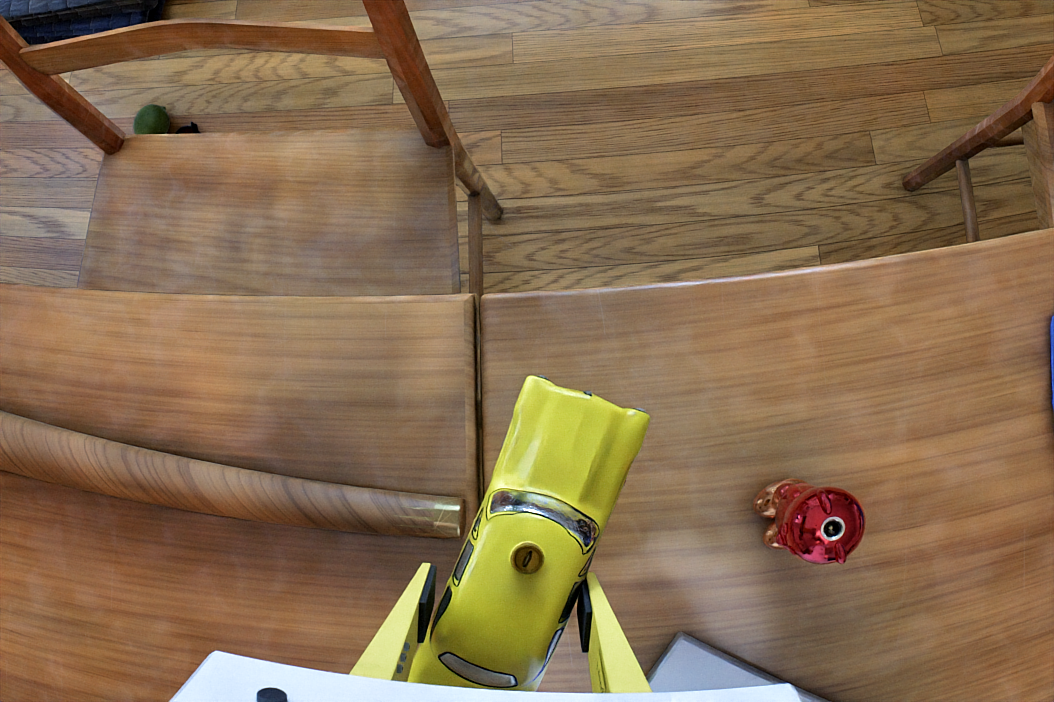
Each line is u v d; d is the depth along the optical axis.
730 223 1.175
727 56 1.306
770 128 1.237
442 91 1.349
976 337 0.397
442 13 1.421
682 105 1.278
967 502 0.352
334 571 0.386
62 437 0.411
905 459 0.373
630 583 0.366
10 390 0.456
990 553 0.334
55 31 1.468
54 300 0.484
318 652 0.362
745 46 1.310
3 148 1.413
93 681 0.355
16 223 1.333
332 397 0.436
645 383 0.419
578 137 1.278
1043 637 0.298
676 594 0.359
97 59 0.727
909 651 0.316
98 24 1.446
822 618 0.337
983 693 0.291
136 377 0.454
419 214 0.795
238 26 0.684
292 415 0.433
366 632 0.366
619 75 1.318
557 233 1.208
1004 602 0.317
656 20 1.356
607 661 0.168
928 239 1.109
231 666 0.131
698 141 1.245
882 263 0.429
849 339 0.412
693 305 0.436
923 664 0.310
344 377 0.441
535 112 1.309
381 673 0.157
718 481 0.386
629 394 0.418
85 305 0.480
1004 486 0.351
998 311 0.401
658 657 0.342
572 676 0.343
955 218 1.116
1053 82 0.714
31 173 1.379
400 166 0.822
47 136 1.413
